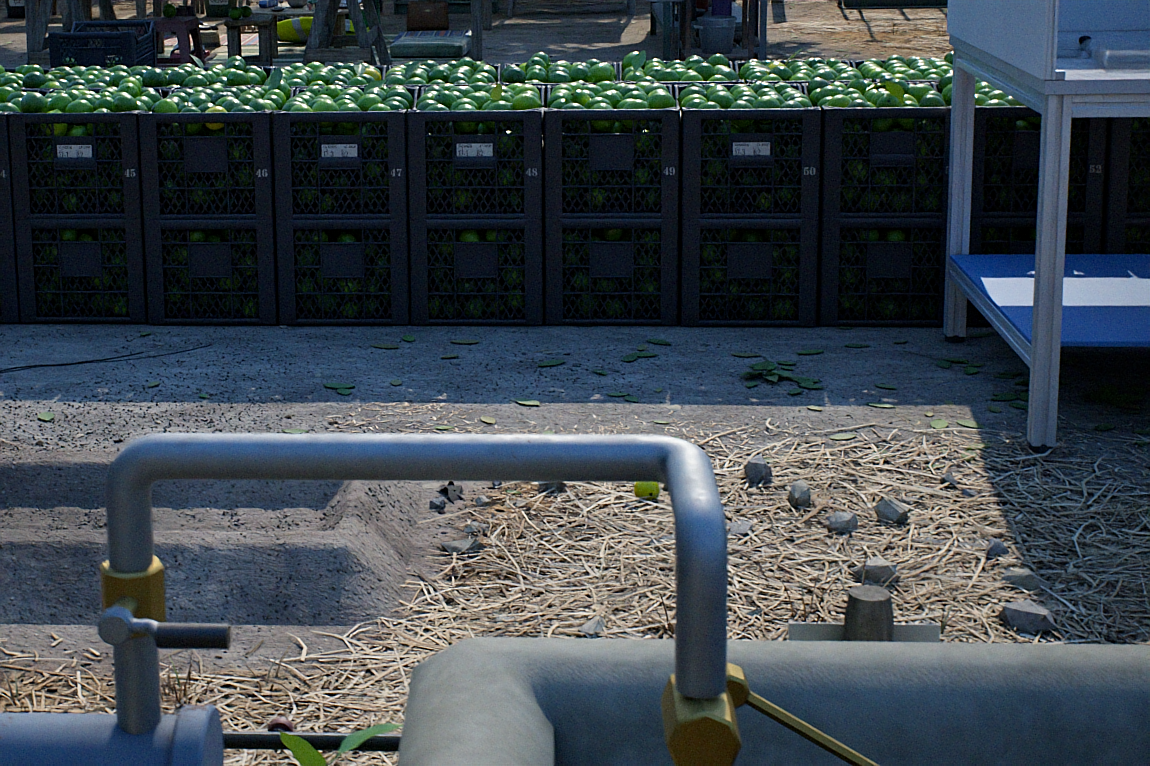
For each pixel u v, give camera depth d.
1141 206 4.972
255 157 5.138
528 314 5.154
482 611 3.245
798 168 5.077
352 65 6.022
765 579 3.339
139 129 5.152
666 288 5.112
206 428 4.321
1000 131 4.958
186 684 2.944
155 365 4.850
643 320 5.135
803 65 5.788
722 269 5.097
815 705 1.255
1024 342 4.081
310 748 1.589
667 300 5.118
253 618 3.231
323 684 2.988
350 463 1.137
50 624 3.245
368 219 5.143
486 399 4.499
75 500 3.739
